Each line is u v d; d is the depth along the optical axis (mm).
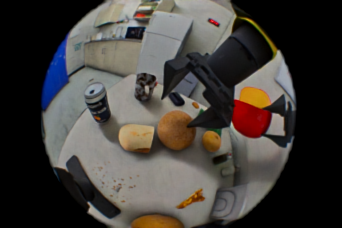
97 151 145
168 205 115
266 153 114
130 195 109
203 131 337
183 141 184
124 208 71
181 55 1455
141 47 917
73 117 608
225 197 111
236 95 462
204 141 262
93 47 918
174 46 888
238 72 58
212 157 262
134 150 165
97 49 990
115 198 84
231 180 200
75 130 133
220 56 64
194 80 1390
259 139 190
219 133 324
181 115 207
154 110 314
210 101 88
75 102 734
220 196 133
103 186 92
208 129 327
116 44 966
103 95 143
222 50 58
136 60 1212
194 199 135
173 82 120
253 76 292
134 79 403
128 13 635
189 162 226
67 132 439
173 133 181
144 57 1082
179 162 217
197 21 775
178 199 134
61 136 323
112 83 1344
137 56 1153
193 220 68
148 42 889
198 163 231
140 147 164
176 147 189
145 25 996
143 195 121
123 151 182
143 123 261
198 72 77
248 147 241
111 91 292
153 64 1151
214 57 73
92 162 118
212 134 266
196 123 134
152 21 610
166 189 151
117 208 59
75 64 869
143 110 295
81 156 106
